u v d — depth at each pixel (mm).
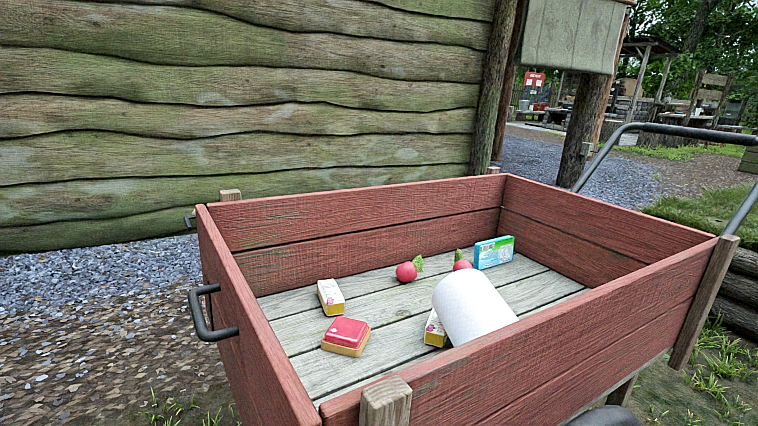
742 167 5377
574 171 3671
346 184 2442
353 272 995
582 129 3541
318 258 921
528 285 1016
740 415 1156
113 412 1012
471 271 731
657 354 771
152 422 992
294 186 2279
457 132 2730
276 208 821
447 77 2533
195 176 2003
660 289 648
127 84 1730
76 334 1288
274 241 844
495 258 1104
